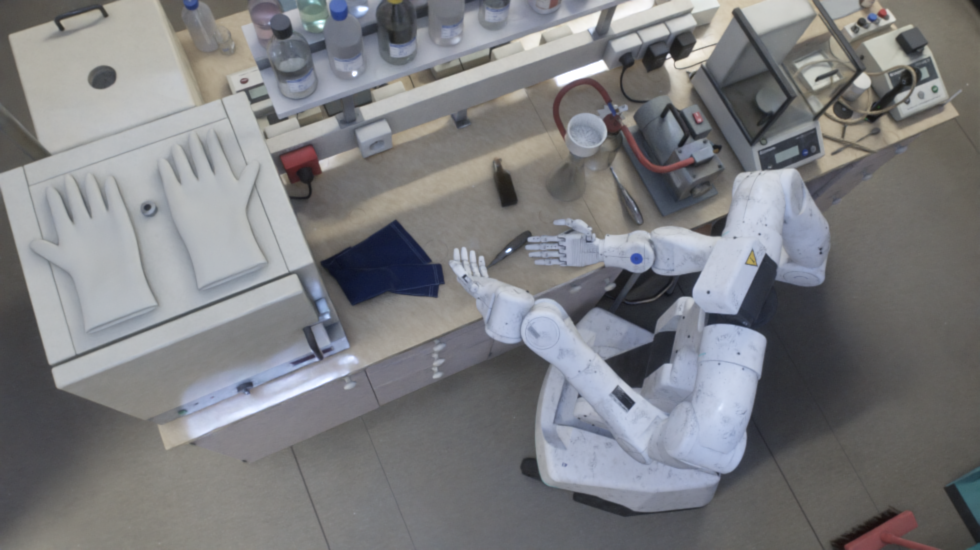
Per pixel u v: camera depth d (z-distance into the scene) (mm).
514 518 2373
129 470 2325
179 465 2343
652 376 1552
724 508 2436
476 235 1811
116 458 2334
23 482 2287
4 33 2806
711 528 2411
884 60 2004
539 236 1744
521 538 2354
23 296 2479
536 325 1356
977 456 2563
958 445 2571
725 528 2415
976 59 3147
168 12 2895
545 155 1900
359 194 1822
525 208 1846
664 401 1577
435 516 2355
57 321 1165
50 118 1539
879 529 2343
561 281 1789
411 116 1773
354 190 1824
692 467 1213
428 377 2274
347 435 2417
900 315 2718
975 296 2769
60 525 2255
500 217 1832
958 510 2493
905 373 2644
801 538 2423
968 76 3112
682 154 1747
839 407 2582
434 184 1847
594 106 1960
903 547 2439
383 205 1817
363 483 2371
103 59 1596
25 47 1590
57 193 1222
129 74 1588
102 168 1256
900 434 2567
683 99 1990
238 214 1230
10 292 2480
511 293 1375
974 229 2865
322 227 1786
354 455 2397
